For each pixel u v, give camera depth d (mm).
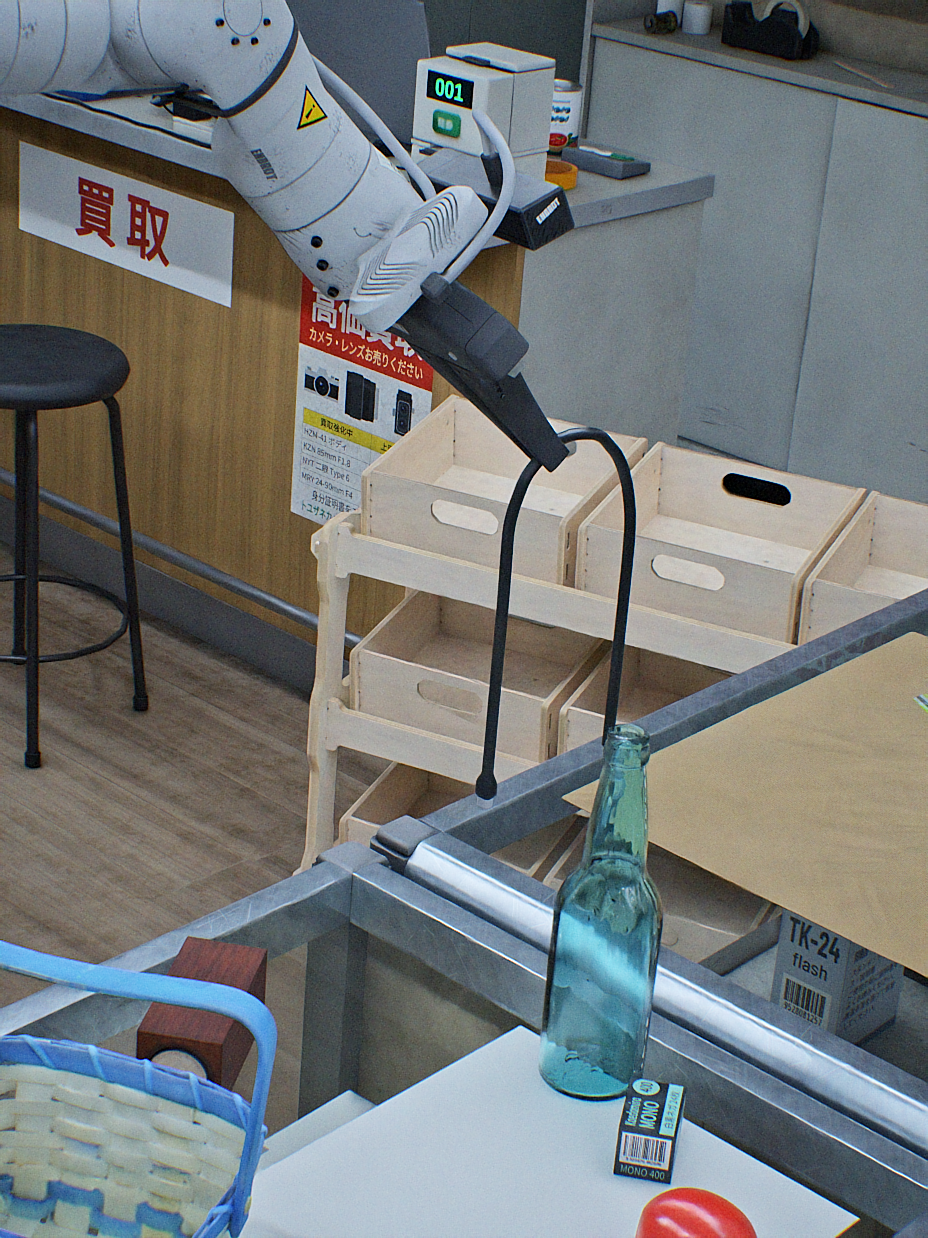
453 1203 1480
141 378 4292
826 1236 1478
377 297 1271
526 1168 1517
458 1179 1501
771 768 2038
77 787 3827
